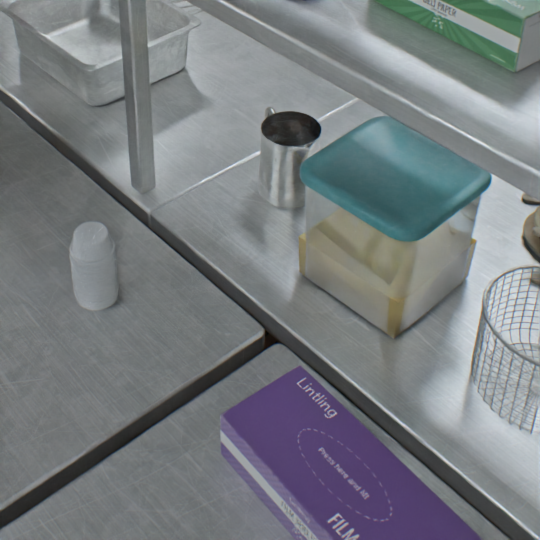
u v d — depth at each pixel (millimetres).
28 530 1050
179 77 1806
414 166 1258
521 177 875
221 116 1694
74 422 1166
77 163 1640
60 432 1154
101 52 1891
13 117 1718
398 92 974
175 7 1826
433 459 1117
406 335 1259
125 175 1565
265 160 1458
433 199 1201
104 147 1631
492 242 1399
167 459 1117
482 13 1003
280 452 1039
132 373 1225
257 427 1067
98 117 1707
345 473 1014
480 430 1133
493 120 927
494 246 1392
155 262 1392
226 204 1494
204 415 1166
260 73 1806
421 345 1244
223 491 1080
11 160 1611
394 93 973
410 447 1146
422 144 1297
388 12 1113
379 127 1333
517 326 1264
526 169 867
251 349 1270
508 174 886
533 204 1465
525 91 966
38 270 1388
